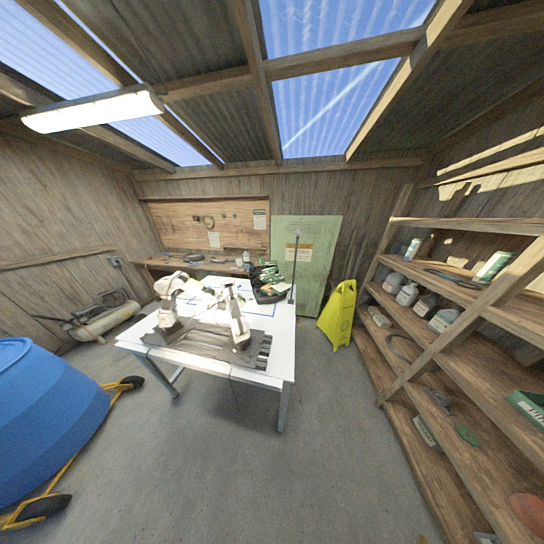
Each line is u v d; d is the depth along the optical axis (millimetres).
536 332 425
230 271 1670
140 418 1017
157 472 803
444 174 1136
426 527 665
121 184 1856
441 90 811
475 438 625
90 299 1667
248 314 904
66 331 1507
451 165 1088
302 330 1817
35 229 1272
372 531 656
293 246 1510
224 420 1010
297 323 1936
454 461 590
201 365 595
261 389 1193
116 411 1052
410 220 935
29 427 642
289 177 1587
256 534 648
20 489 659
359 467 824
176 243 2390
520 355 642
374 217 1601
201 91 815
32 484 686
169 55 679
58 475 755
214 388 1197
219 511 698
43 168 1284
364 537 644
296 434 947
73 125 884
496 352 692
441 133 1139
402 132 1145
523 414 469
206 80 760
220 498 730
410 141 1261
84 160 1517
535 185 693
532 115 721
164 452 871
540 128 697
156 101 734
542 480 532
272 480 781
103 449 881
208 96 882
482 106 908
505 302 512
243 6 445
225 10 542
